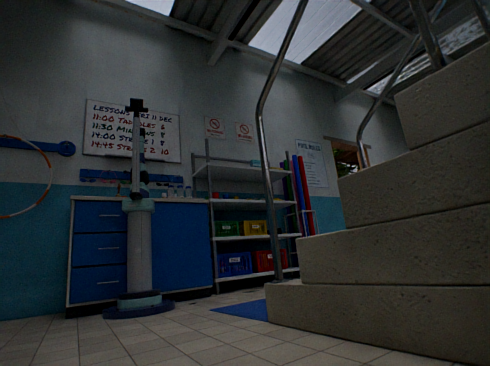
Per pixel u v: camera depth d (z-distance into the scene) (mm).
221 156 3464
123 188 2748
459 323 600
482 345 561
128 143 2886
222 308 1676
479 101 592
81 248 1957
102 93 2906
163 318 1561
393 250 741
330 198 4290
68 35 2888
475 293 579
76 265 1912
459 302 603
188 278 2290
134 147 2008
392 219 751
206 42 3881
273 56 4284
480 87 591
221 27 3742
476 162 592
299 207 3619
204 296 2385
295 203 3279
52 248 2306
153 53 3376
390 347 730
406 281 706
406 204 718
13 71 2522
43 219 2330
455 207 623
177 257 2293
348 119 5182
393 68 4168
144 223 1990
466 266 596
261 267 2887
